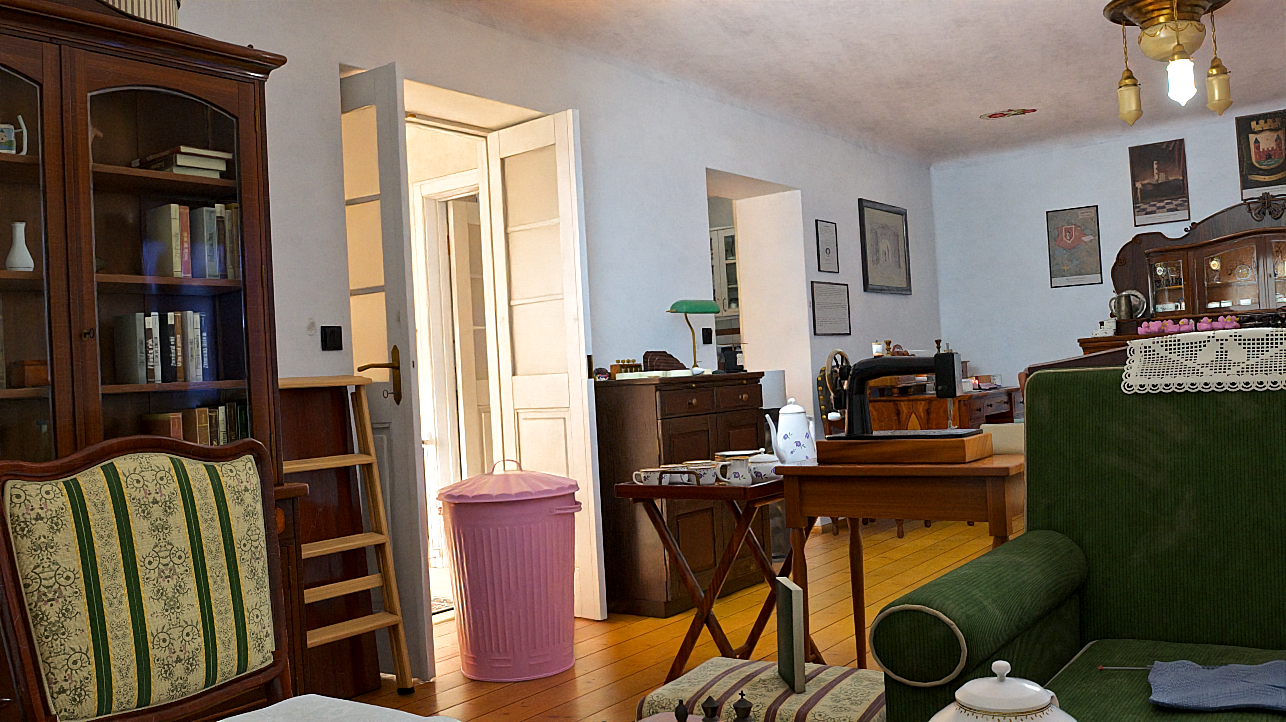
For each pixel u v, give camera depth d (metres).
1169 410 1.902
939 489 2.457
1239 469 1.809
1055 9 4.530
